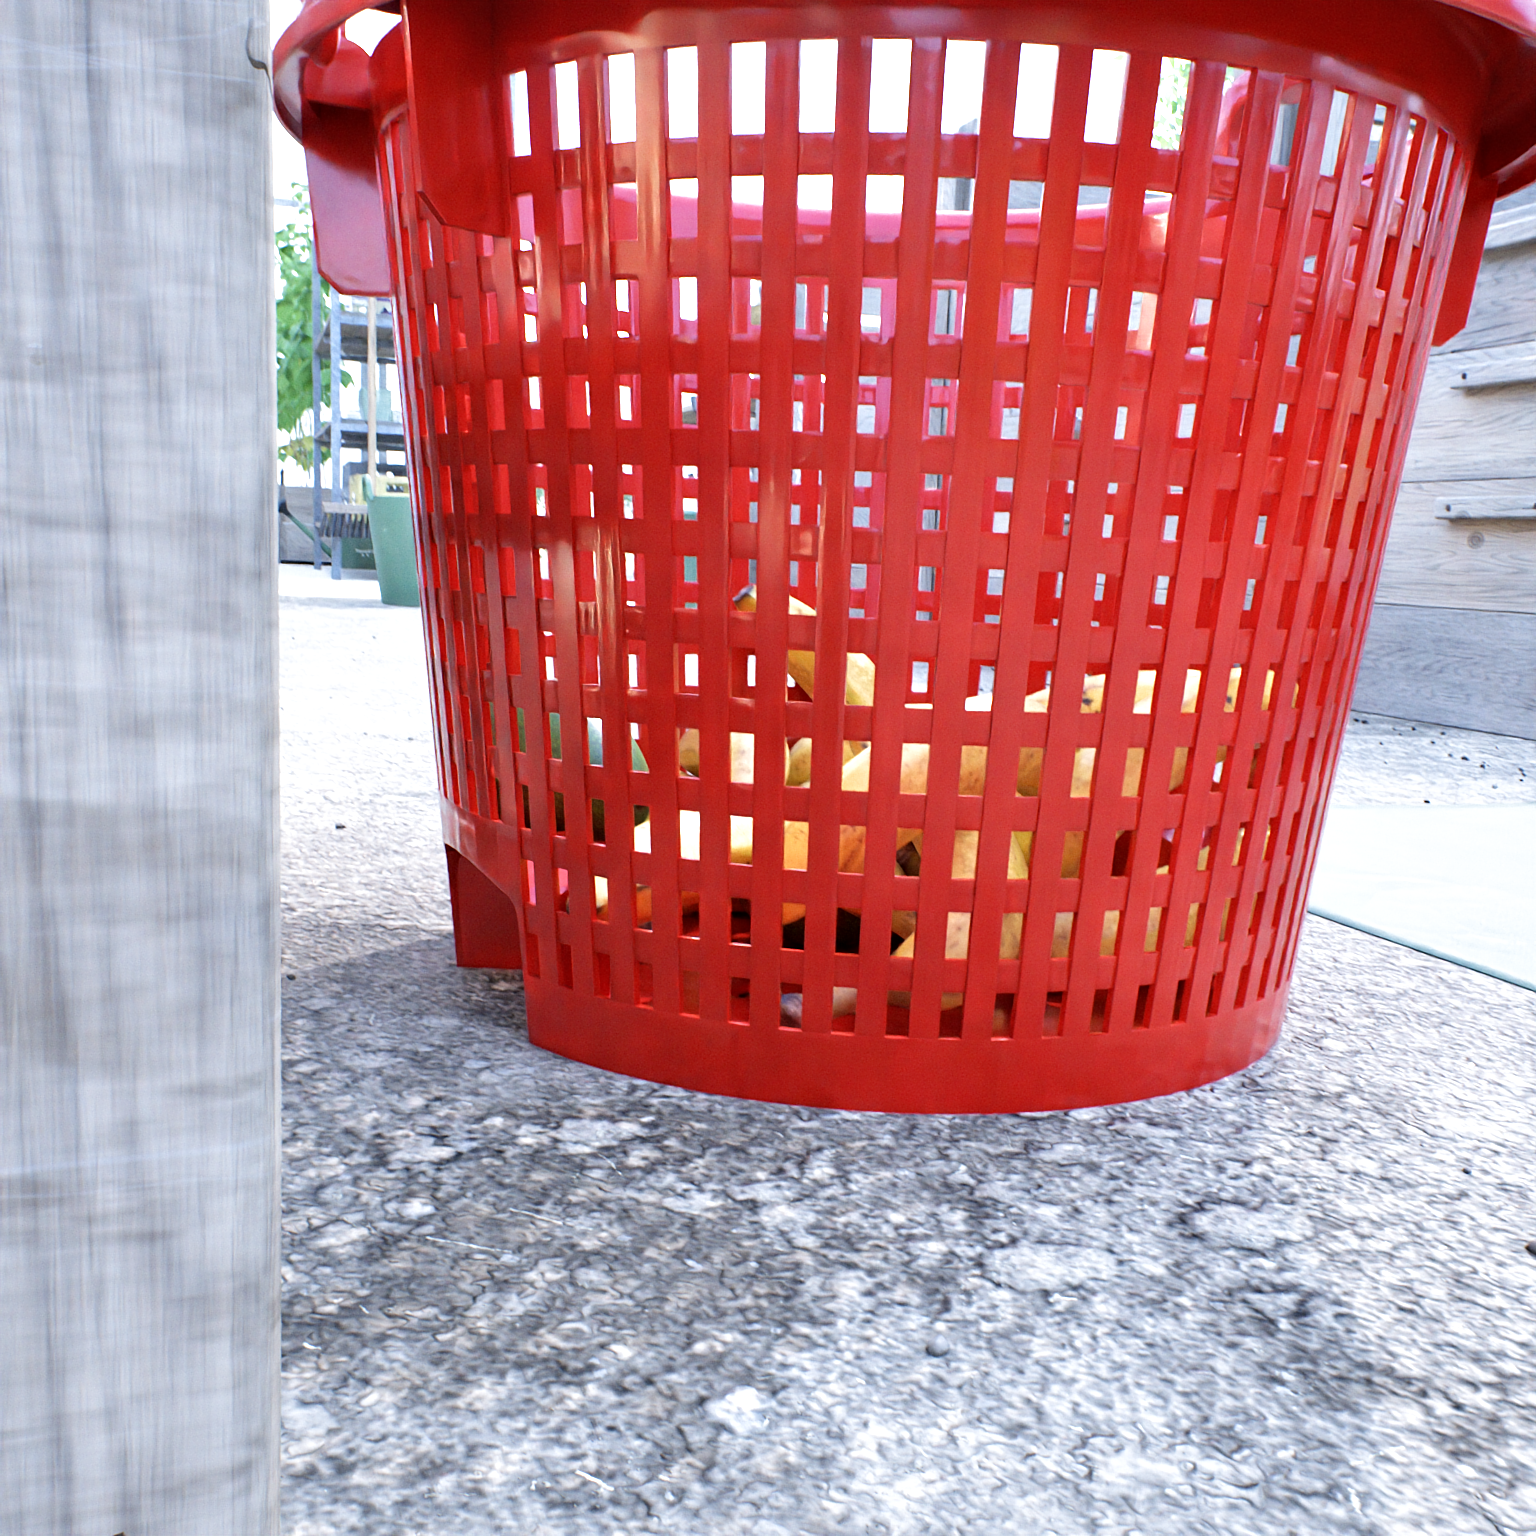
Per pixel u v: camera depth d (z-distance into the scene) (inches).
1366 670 79.43
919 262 17.46
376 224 24.62
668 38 17.53
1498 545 71.25
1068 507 31.87
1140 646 19.02
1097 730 19.18
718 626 18.95
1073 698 18.94
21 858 3.52
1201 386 18.40
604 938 20.83
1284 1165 18.97
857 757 22.51
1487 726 71.92
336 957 26.31
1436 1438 13.20
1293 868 22.14
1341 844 41.10
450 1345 13.93
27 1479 3.75
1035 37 16.89
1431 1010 25.99
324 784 43.95
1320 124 18.14
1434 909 33.61
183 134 3.39
